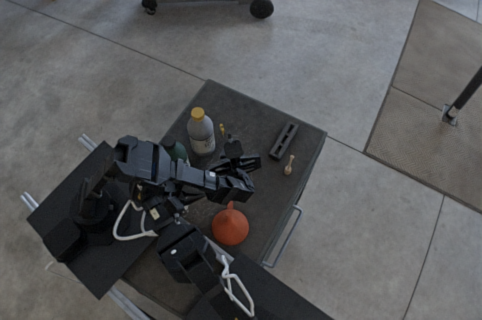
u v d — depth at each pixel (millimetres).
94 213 982
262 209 1116
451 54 2527
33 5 2851
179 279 661
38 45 2588
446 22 2715
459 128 2195
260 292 960
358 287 1742
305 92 2330
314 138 1237
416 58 2490
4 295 1692
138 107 2277
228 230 1032
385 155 2097
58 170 2062
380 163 2082
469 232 1861
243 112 1288
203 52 2501
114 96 2322
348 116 2241
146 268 1026
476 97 2326
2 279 1734
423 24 2684
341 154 2111
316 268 1795
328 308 1695
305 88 2346
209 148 1166
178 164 823
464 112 2259
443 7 2816
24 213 1926
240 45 2532
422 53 2518
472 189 1982
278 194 1139
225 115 1282
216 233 1055
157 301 984
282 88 2345
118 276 977
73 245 980
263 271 988
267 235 1076
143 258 1041
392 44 2564
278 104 2283
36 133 2190
